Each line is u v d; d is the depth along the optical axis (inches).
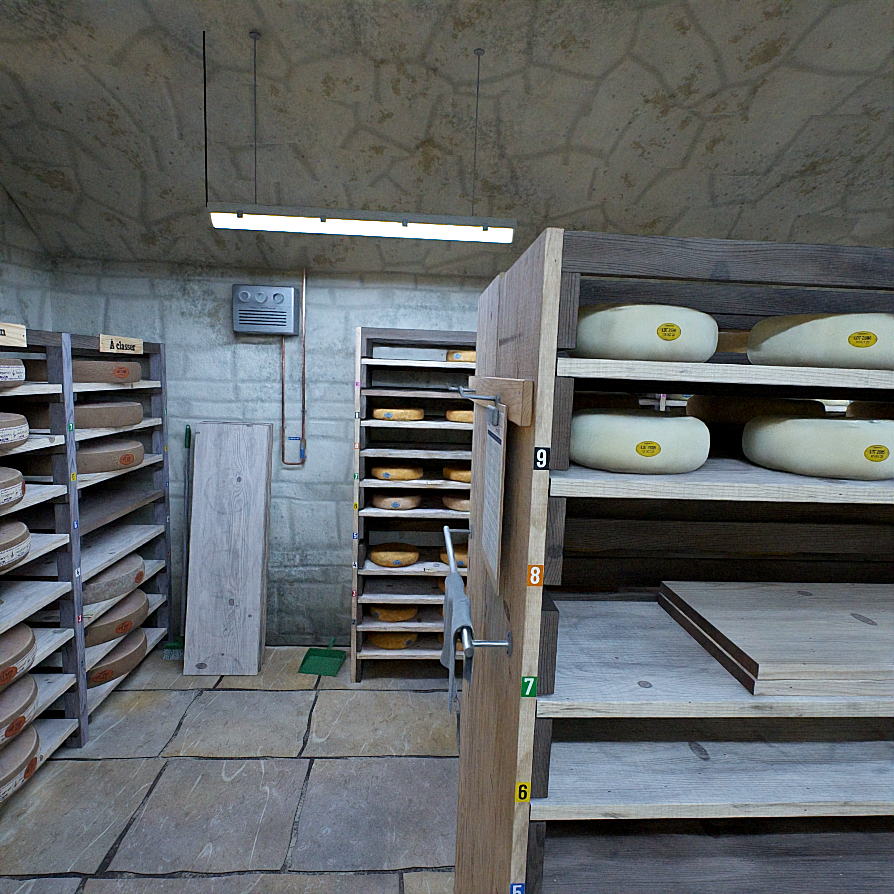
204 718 112.55
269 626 142.93
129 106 98.72
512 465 40.23
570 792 37.75
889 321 35.44
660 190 115.51
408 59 90.14
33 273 124.24
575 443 37.54
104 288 130.41
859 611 46.21
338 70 91.97
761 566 54.45
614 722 45.63
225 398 135.00
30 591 93.60
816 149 106.44
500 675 42.83
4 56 90.28
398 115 100.10
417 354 136.51
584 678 38.57
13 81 94.40
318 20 83.95
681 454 35.37
